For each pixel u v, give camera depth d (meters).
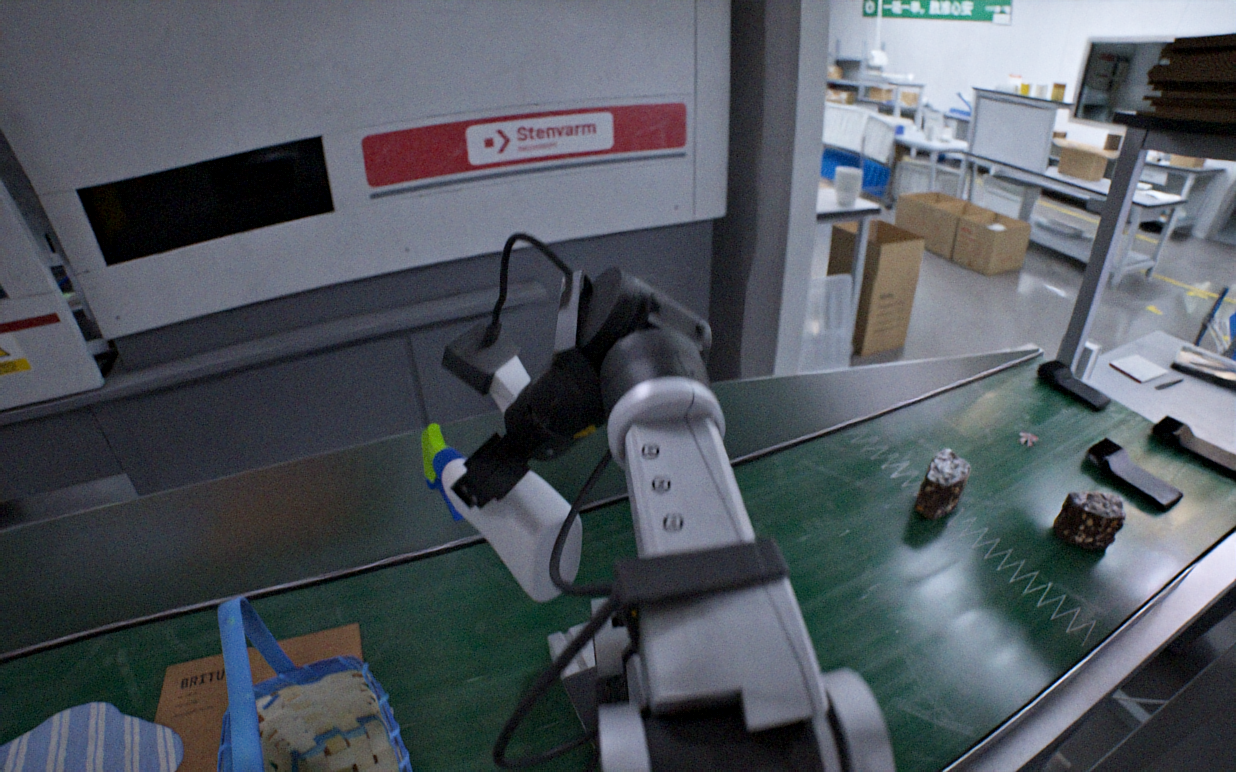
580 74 1.394
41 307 1.075
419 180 1.371
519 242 1.553
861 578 0.695
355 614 0.663
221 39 1.030
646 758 0.160
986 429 0.944
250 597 0.673
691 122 1.571
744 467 0.893
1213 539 0.678
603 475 0.812
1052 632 0.587
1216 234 5.099
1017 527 0.741
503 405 0.437
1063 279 3.918
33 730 0.496
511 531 0.456
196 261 1.226
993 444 0.907
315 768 0.482
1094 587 0.633
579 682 0.545
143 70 0.993
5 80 0.909
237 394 1.452
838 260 2.899
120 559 0.577
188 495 0.582
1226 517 0.711
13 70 0.907
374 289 1.493
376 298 1.506
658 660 0.180
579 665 0.575
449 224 1.455
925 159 8.133
